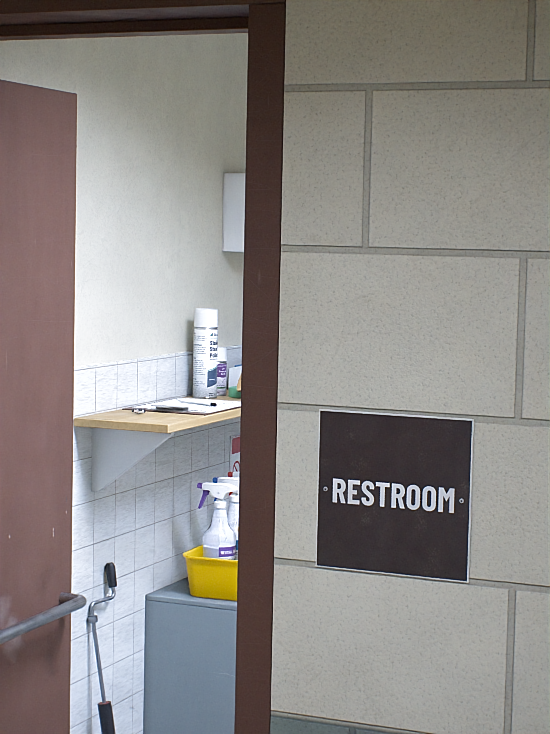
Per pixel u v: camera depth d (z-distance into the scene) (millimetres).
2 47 3478
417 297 2004
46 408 3392
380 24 2000
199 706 4172
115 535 4048
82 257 3841
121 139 3988
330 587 2076
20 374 3283
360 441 2042
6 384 3233
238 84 4608
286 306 2074
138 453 3865
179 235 4310
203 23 2211
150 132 4127
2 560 3252
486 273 1968
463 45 1961
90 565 3937
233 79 4575
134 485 4128
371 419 2035
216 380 4347
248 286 2092
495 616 1992
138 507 4155
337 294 2046
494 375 1973
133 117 4039
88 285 3874
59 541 3474
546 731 1976
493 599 1992
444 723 2027
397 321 2017
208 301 4498
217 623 4136
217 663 4144
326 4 2026
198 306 4440
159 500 4264
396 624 2044
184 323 4365
